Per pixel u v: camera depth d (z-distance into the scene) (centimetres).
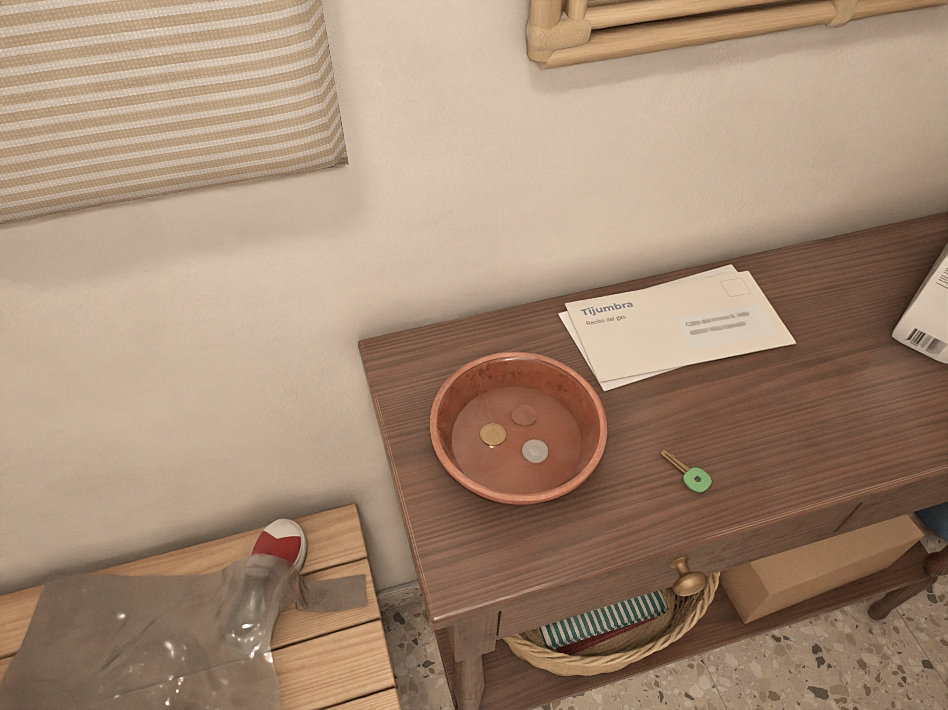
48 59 41.1
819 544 111.2
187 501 93.6
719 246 85.5
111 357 70.9
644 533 63.7
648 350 75.9
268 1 42.3
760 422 71.0
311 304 73.3
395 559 125.6
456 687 88.8
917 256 85.7
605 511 64.9
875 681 131.9
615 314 79.0
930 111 78.4
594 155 69.2
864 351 76.6
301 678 88.0
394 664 133.0
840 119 75.3
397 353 75.9
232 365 76.7
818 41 66.7
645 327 77.9
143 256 63.0
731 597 118.1
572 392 69.8
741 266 84.4
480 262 75.8
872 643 136.1
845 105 73.9
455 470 62.6
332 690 87.2
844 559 109.8
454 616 59.2
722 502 65.6
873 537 112.0
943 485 78.8
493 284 79.0
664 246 82.6
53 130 44.3
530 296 82.4
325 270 70.4
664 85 65.4
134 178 48.5
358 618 92.5
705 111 69.1
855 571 115.0
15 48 40.2
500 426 69.1
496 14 55.6
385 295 75.4
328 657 89.5
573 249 78.5
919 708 129.2
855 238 87.5
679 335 77.3
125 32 41.2
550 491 61.5
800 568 108.8
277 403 83.7
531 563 61.9
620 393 73.0
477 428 69.2
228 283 68.1
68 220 58.3
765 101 70.4
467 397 70.7
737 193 79.3
